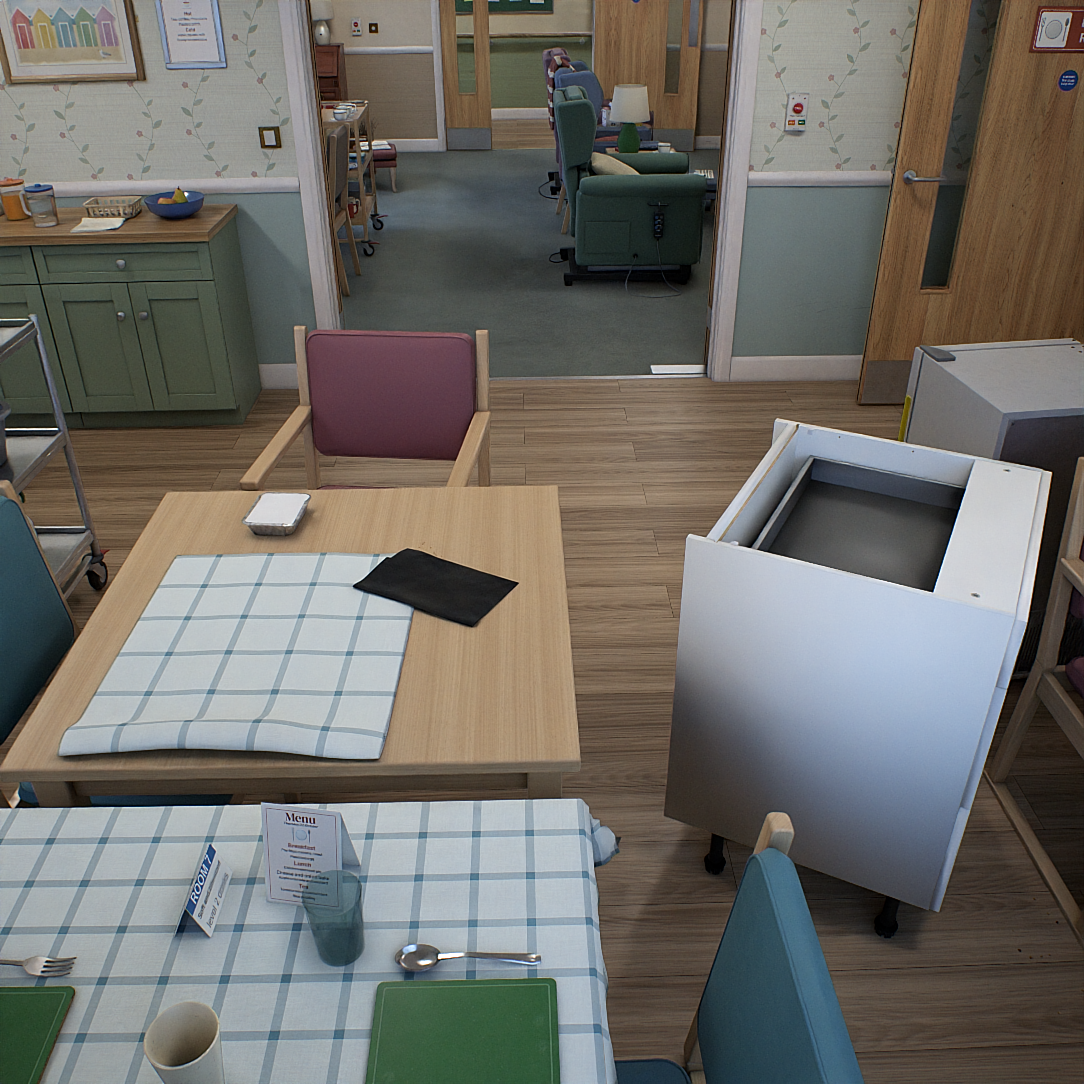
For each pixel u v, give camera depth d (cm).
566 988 120.0
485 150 999.3
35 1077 109.7
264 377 469.9
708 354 478.7
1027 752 259.9
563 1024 116.0
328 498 226.3
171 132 414.4
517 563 202.4
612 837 155.0
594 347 517.5
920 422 275.3
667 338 528.4
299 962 123.2
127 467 404.2
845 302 459.6
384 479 393.5
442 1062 111.4
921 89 383.1
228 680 169.7
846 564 198.3
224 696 166.2
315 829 126.8
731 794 210.1
